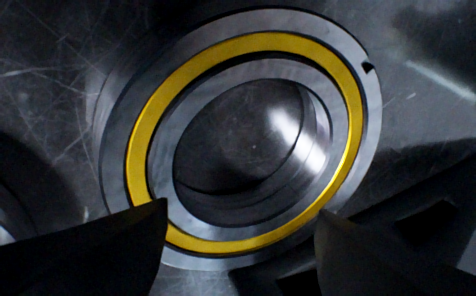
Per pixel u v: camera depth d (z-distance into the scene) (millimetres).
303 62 143
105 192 138
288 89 173
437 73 203
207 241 170
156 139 137
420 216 231
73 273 62
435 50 195
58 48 131
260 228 175
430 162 236
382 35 178
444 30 191
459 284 62
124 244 82
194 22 125
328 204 185
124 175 139
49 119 141
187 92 133
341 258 93
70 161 152
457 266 198
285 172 187
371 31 175
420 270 69
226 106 166
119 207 143
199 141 170
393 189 234
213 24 124
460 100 220
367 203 231
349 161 178
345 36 144
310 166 178
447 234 212
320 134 172
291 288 216
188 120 137
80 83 140
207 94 135
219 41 128
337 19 166
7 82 129
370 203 232
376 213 229
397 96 199
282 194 181
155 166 141
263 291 203
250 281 209
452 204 227
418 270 69
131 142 135
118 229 82
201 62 131
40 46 128
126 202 144
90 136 151
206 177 180
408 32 183
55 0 123
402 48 186
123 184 140
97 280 71
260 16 129
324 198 183
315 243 117
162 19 138
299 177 181
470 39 200
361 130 172
